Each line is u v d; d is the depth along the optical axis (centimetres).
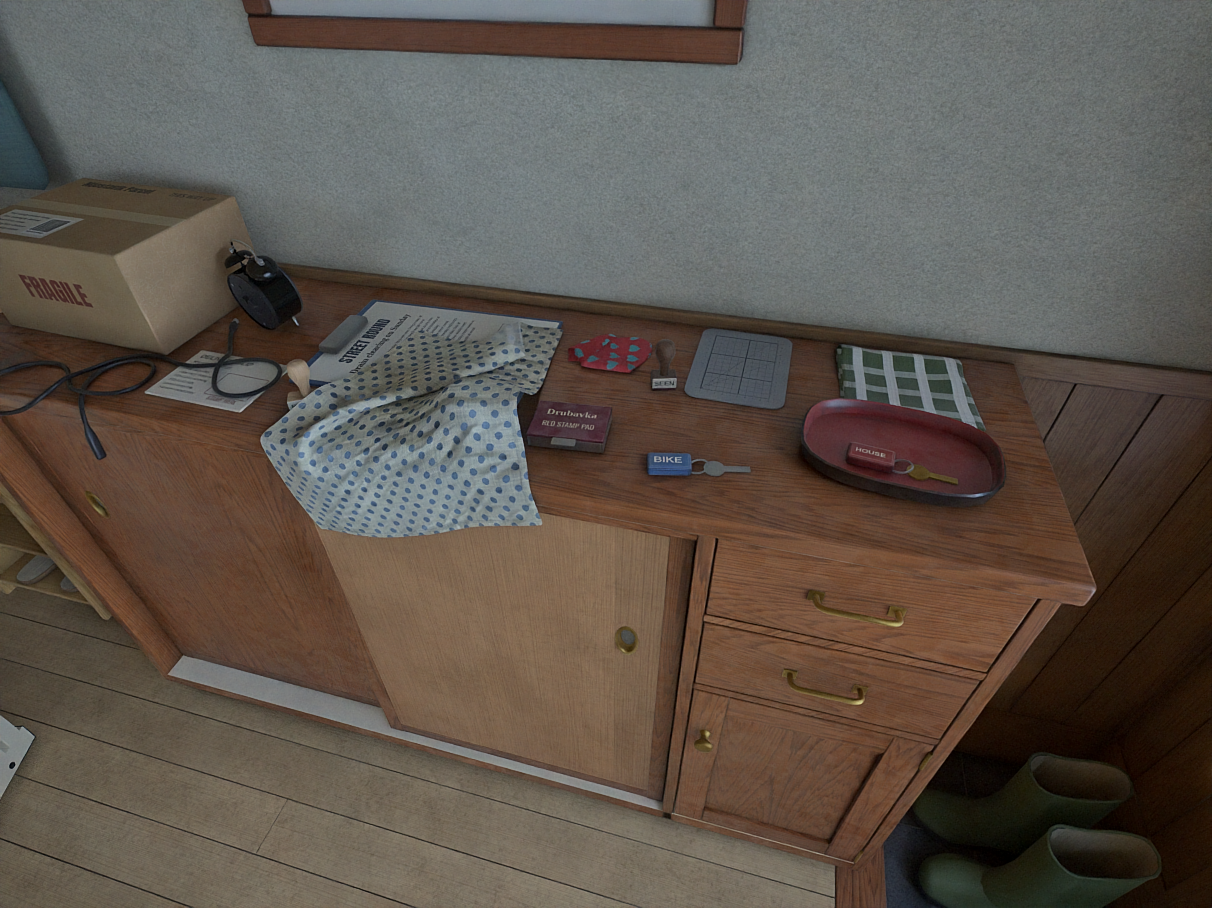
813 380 90.6
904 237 87.6
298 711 144.2
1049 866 114.7
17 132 108.4
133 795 141.0
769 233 91.9
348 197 105.7
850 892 125.7
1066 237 82.6
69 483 116.3
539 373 92.0
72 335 101.7
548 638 101.2
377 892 126.9
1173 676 124.6
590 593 90.8
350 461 80.7
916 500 71.9
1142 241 80.7
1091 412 95.7
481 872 129.2
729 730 102.8
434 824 135.9
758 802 116.0
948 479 74.2
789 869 128.8
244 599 127.5
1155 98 71.8
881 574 71.7
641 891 126.4
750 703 95.0
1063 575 65.0
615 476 76.7
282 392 90.3
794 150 84.4
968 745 155.2
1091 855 119.8
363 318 101.8
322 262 115.3
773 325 99.5
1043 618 69.6
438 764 145.0
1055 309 88.5
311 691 147.2
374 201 104.9
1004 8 70.3
